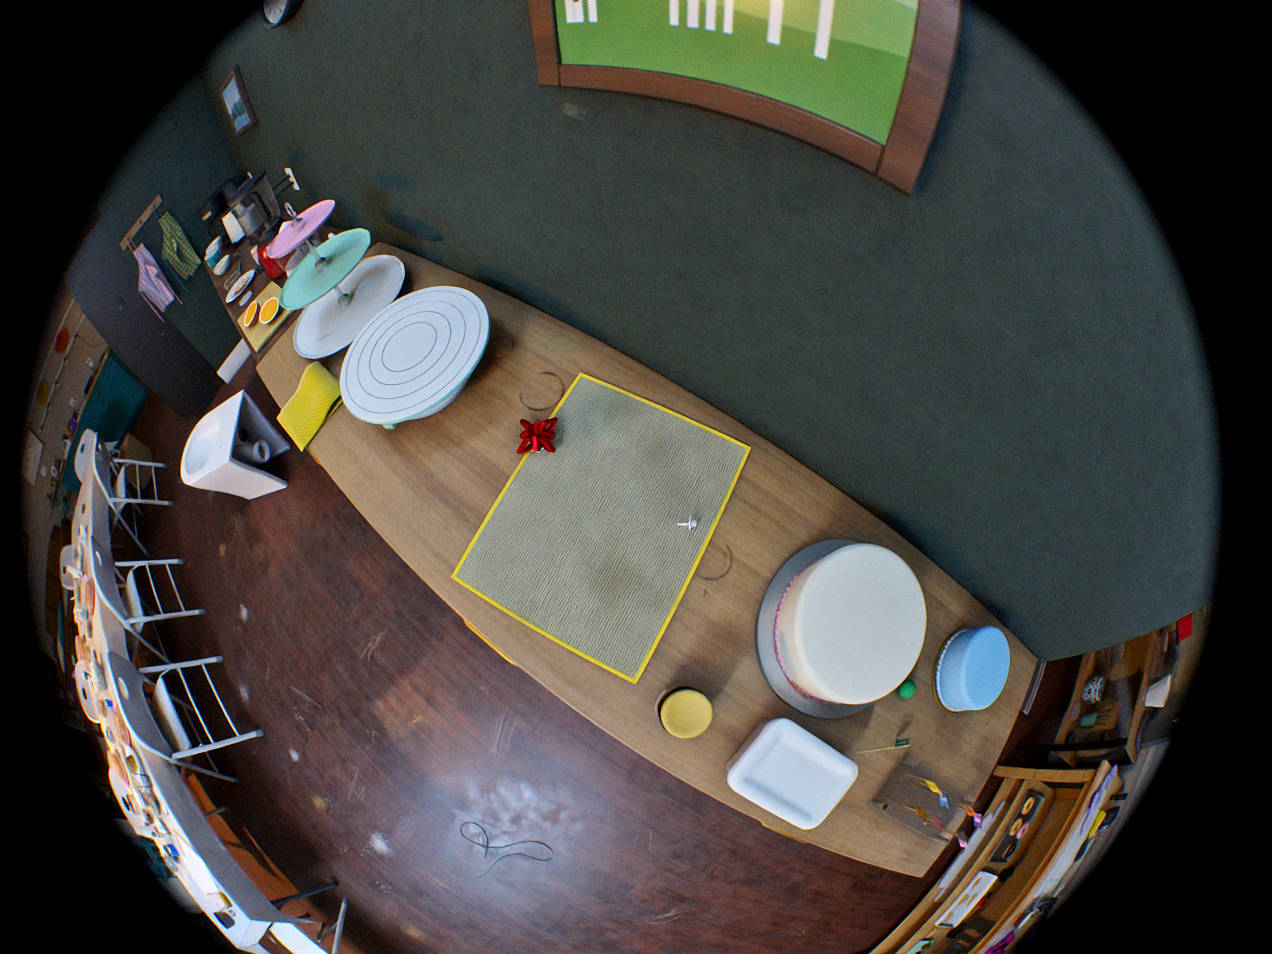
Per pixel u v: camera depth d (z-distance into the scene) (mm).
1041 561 362
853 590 469
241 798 1011
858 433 493
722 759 484
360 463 650
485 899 986
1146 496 152
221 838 836
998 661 424
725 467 623
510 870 1050
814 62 154
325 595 1422
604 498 612
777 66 175
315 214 549
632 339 657
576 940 912
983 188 159
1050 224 127
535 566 581
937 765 439
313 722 1230
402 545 599
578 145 375
